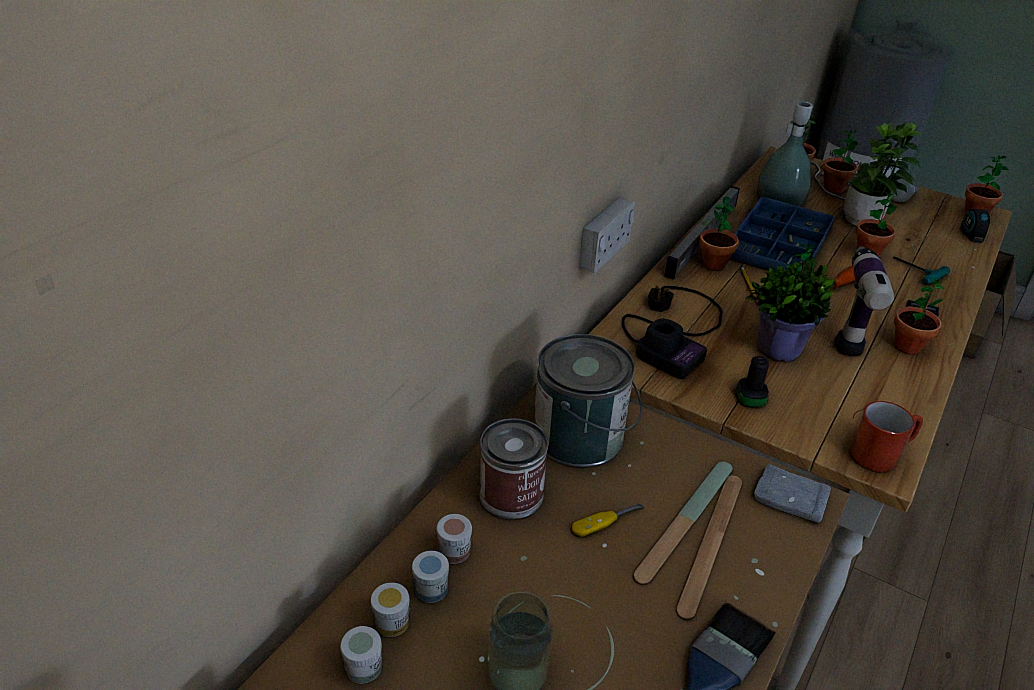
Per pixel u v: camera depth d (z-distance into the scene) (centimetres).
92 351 72.8
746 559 126.0
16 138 60.7
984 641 204.7
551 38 120.8
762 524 131.5
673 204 195.9
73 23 61.3
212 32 71.7
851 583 216.5
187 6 68.8
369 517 125.3
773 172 212.0
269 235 86.2
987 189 214.0
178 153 73.1
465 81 106.3
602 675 110.2
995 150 291.6
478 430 147.6
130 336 75.7
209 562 96.8
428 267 114.5
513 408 150.2
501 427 129.2
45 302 67.3
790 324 156.9
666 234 199.5
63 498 75.8
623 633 115.2
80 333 71.2
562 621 116.3
